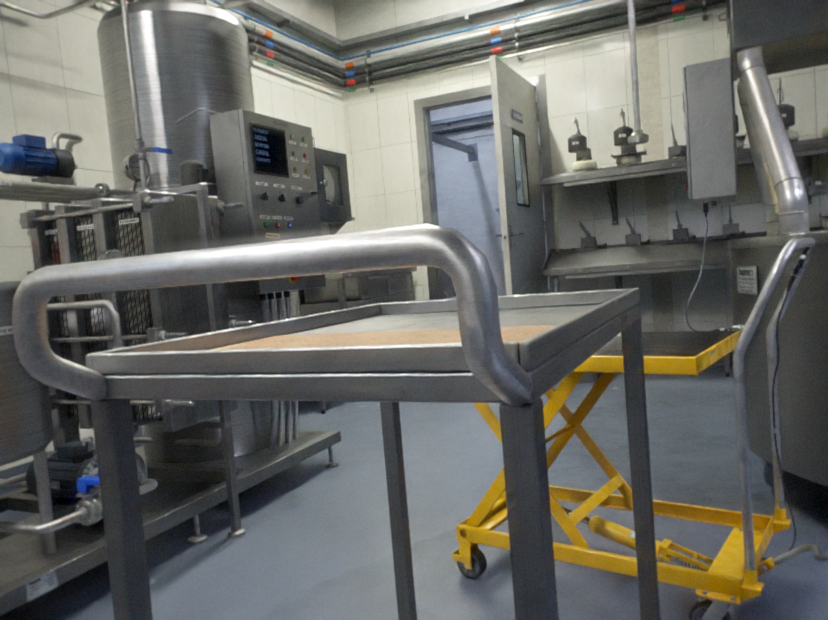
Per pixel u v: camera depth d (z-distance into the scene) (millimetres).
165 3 2703
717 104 2326
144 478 2088
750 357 2319
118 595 636
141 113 2718
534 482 454
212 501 2380
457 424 3720
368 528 2326
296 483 2900
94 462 2072
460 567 1910
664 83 4824
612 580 1822
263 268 448
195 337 744
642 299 5020
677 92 4794
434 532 2244
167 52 2700
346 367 508
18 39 3251
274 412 2871
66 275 526
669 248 4505
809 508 2201
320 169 3150
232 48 2862
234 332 802
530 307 1023
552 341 502
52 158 2449
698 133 2359
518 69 5252
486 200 8788
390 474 1132
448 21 5379
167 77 2705
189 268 474
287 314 2998
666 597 1713
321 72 5643
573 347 565
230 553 2214
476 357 394
